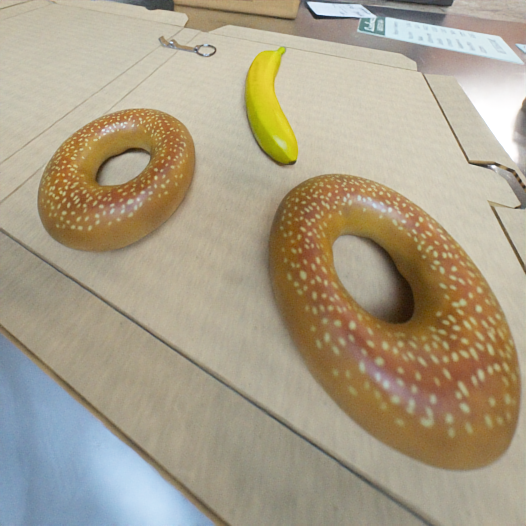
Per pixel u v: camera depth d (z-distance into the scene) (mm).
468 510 84
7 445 95
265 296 130
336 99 268
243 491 83
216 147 212
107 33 409
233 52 357
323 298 104
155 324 121
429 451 79
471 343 94
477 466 78
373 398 84
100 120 194
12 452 94
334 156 205
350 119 242
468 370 88
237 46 373
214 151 209
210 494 82
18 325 116
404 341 96
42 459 93
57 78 298
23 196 175
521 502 85
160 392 102
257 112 211
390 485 87
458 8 539
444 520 82
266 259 144
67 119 240
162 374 106
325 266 115
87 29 422
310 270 113
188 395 102
